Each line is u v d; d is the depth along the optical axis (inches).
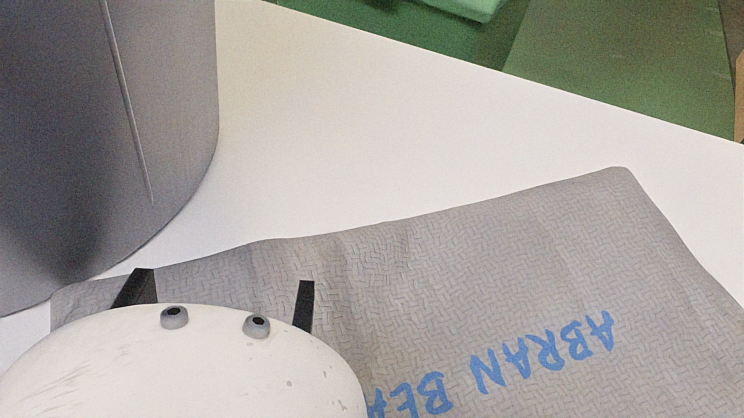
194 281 8.16
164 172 8.86
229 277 8.23
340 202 10.65
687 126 64.35
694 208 11.64
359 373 7.85
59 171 6.92
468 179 11.50
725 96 69.92
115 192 7.99
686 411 8.11
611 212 10.11
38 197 6.95
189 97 8.74
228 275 8.26
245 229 9.94
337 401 3.81
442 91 13.63
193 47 8.35
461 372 8.18
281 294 8.08
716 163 12.81
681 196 11.86
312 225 10.17
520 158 12.16
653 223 10.07
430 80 13.91
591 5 84.09
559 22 79.05
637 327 8.80
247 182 10.75
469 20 28.34
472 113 13.13
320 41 14.62
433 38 30.18
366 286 8.85
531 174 11.83
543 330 8.65
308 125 12.16
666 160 12.68
